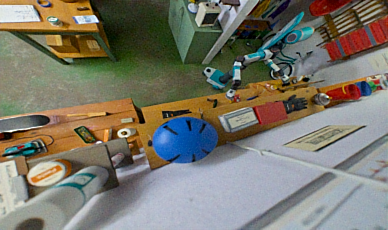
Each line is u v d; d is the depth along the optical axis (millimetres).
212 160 464
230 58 2670
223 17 1520
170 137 363
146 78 2051
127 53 2028
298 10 2298
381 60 1672
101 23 1804
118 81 1913
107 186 407
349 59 1924
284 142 479
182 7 1553
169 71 2195
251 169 339
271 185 260
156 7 2338
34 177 337
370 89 988
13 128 757
